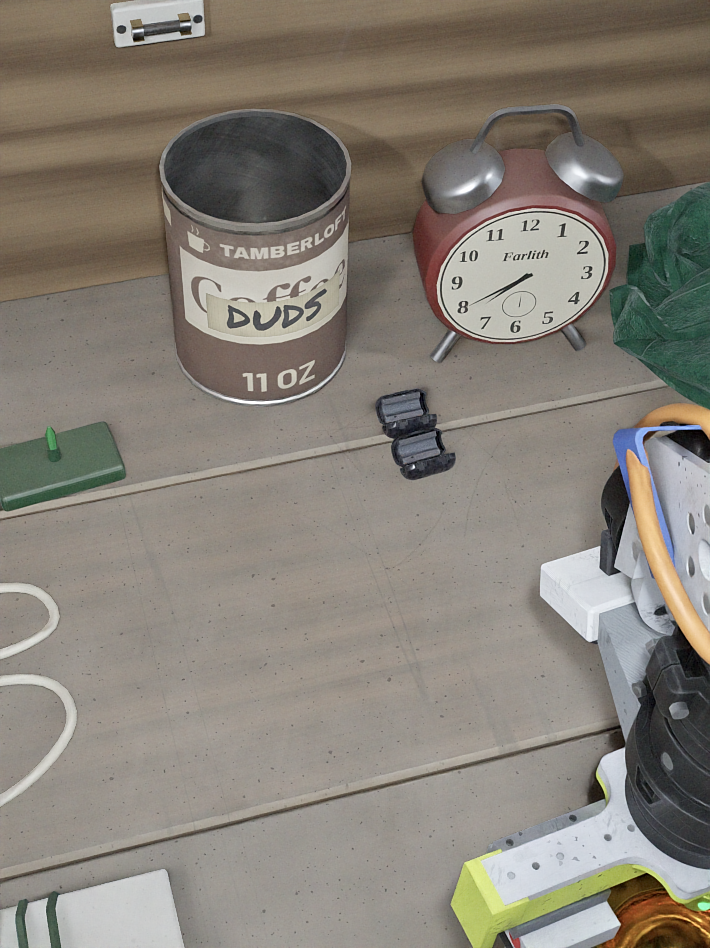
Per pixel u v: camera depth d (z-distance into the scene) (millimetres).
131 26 804
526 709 746
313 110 893
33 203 885
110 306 934
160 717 738
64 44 814
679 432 523
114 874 682
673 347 892
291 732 734
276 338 840
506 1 875
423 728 737
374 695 749
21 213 887
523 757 728
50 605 775
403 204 967
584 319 937
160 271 950
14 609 779
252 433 866
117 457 835
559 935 545
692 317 886
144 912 654
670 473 458
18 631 770
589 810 557
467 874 525
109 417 871
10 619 775
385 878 684
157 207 913
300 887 680
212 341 849
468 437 868
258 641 769
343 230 824
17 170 865
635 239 989
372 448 860
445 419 877
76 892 659
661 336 884
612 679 562
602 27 908
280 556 806
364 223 969
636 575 506
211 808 705
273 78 868
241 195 888
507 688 754
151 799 708
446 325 878
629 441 466
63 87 834
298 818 703
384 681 755
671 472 457
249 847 693
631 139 981
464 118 929
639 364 911
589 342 923
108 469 829
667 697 475
